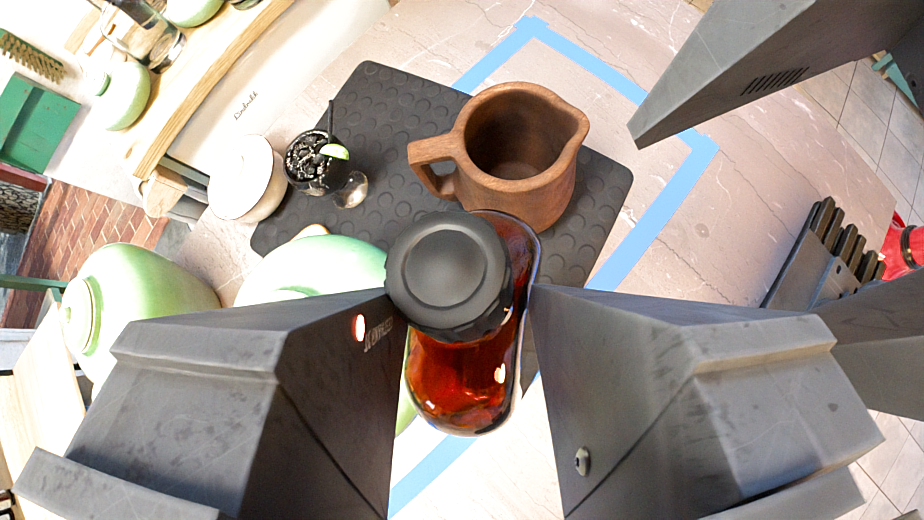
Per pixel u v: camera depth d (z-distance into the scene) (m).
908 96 1.018
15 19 0.351
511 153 0.445
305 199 0.503
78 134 0.646
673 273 0.434
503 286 0.084
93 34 0.460
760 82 0.065
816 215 0.399
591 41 0.490
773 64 0.057
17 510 0.539
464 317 0.083
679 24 0.478
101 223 1.510
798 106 0.437
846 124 1.105
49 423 0.543
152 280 0.339
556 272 0.449
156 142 0.415
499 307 0.086
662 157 0.455
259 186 0.438
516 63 0.497
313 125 0.523
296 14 0.495
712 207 0.438
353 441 0.055
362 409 0.062
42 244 1.612
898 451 0.884
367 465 0.062
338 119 0.515
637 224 0.448
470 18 0.519
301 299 0.069
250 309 0.052
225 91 0.491
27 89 0.434
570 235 0.453
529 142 0.415
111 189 0.840
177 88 0.414
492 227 0.090
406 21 0.532
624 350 0.051
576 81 0.483
